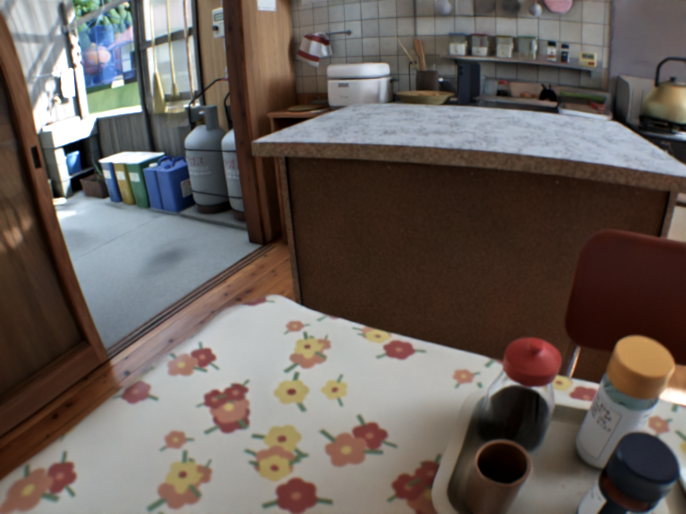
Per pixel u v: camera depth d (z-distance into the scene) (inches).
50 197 43.75
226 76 97.54
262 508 10.23
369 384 14.90
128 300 71.89
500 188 28.61
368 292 36.82
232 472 11.36
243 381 15.15
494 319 33.43
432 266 33.40
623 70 56.15
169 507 9.94
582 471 10.22
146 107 125.20
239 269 81.22
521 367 10.14
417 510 10.02
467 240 31.31
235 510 10.09
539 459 10.95
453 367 15.40
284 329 18.05
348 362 16.05
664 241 16.07
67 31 133.64
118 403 13.39
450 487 10.38
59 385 47.82
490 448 9.85
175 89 113.33
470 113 39.13
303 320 18.66
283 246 90.29
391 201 32.19
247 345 16.93
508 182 28.19
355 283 36.90
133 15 109.38
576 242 28.07
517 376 10.19
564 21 57.83
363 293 37.07
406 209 32.03
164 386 14.40
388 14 72.89
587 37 57.05
